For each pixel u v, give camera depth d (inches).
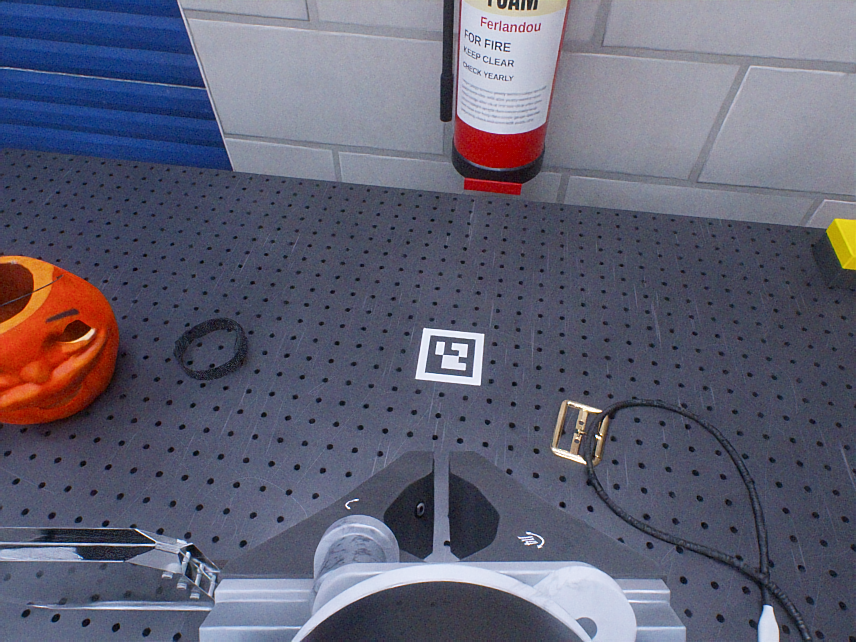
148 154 51.85
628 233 29.42
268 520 19.61
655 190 40.82
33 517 19.62
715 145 37.40
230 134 42.99
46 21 43.72
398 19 34.38
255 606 4.11
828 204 39.52
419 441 21.61
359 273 27.33
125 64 45.46
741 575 18.66
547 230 29.51
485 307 26.02
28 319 18.50
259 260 27.82
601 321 25.56
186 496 20.13
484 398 22.88
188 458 21.06
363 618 2.93
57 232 28.93
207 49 37.86
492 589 3.12
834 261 26.73
